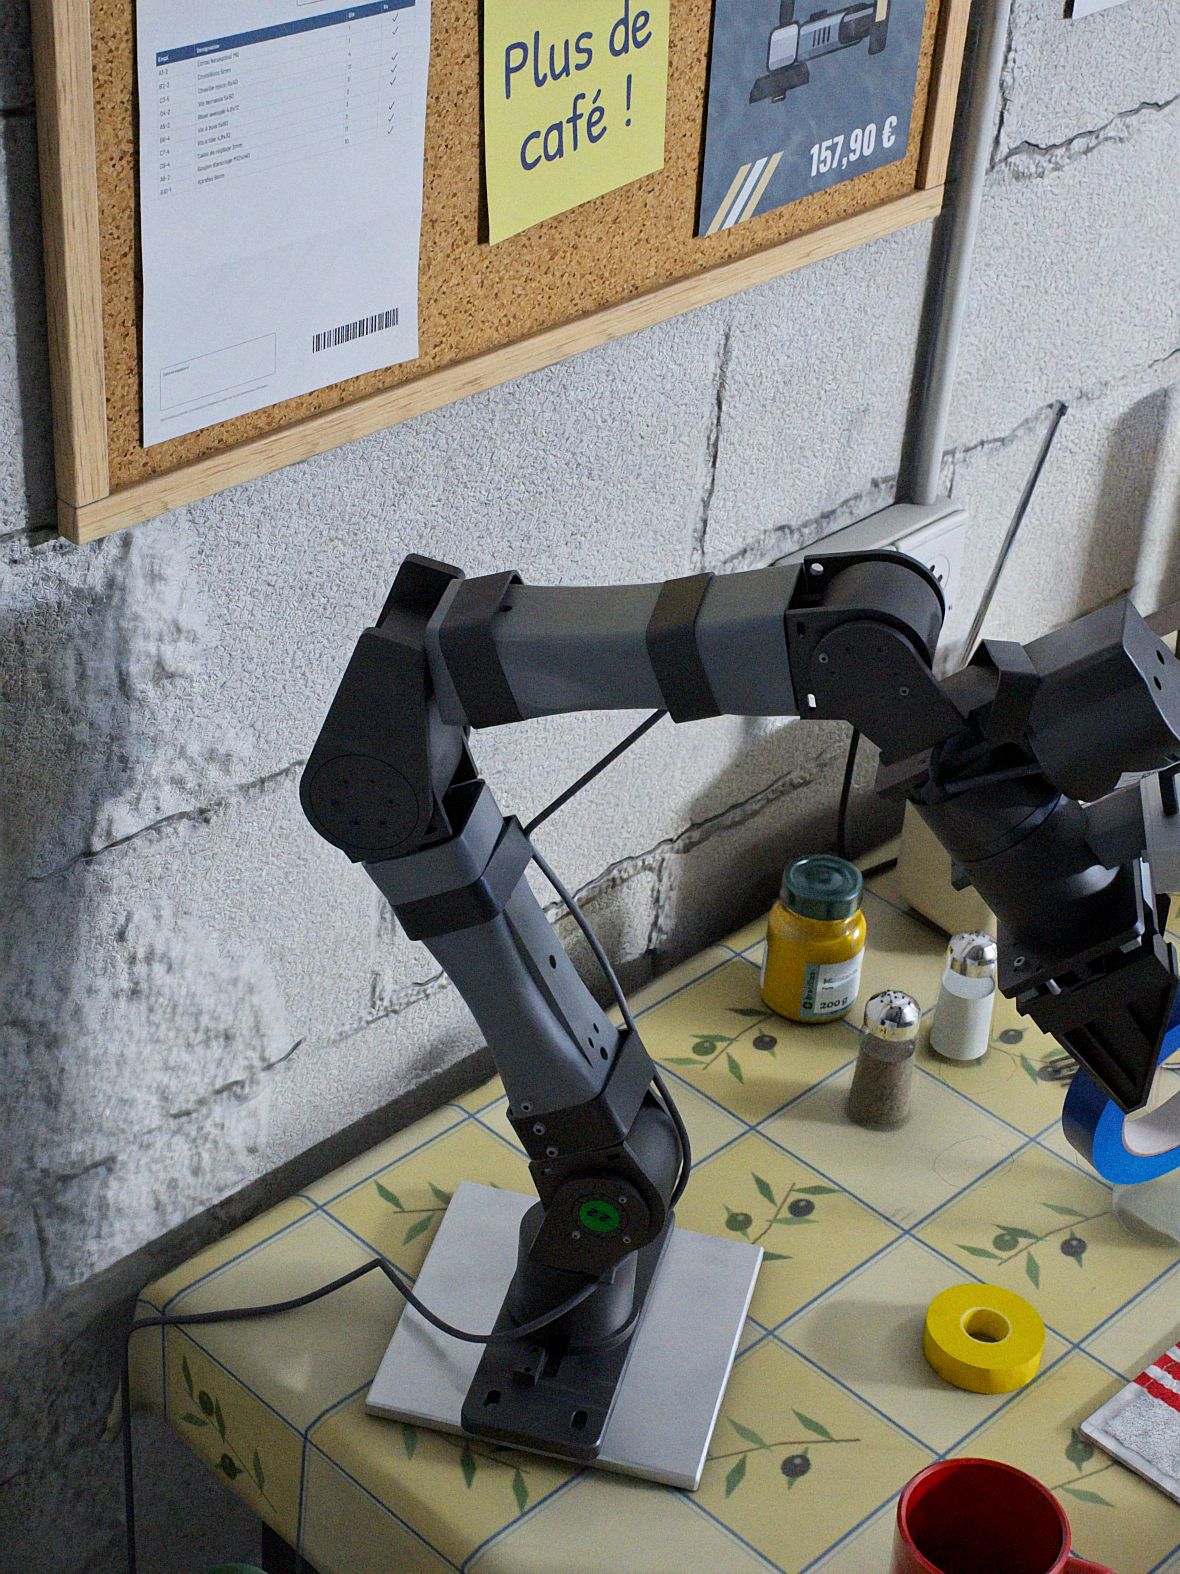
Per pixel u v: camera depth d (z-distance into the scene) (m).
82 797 1.387
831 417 1.721
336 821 1.323
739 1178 1.640
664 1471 1.437
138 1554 1.719
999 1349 1.511
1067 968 1.264
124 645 1.361
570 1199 1.422
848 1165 1.655
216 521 1.370
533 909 1.382
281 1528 1.516
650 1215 1.427
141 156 1.216
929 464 1.797
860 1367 1.520
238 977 1.540
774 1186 1.636
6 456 1.254
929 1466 1.339
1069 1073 1.732
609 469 1.581
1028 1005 1.285
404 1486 1.432
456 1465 1.445
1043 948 1.281
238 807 1.476
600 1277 1.455
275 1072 1.603
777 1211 1.619
